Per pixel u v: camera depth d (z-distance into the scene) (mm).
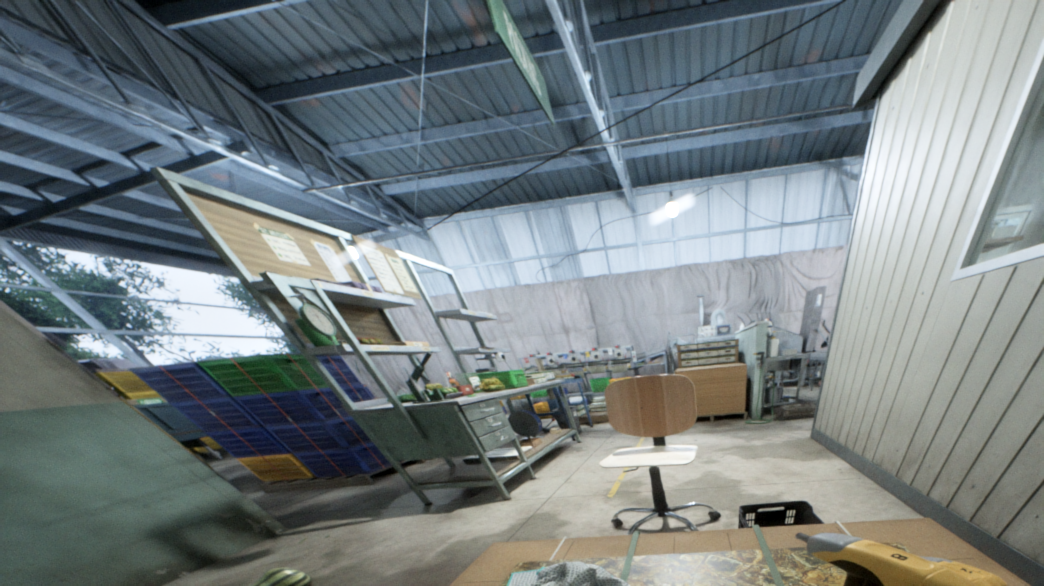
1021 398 1273
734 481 2638
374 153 5478
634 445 4035
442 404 2139
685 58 4451
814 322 7027
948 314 1603
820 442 3352
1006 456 1343
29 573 1560
